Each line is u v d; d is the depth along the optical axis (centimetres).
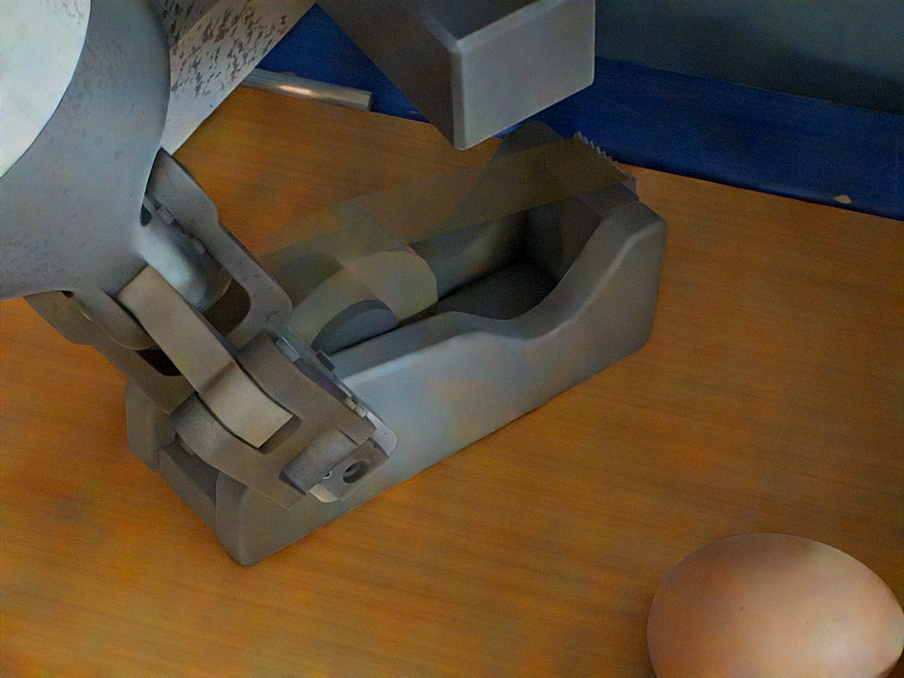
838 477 58.8
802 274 63.3
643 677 55.0
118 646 55.8
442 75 43.3
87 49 42.6
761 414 60.1
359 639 55.8
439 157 66.4
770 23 71.9
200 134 67.1
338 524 58.0
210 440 45.6
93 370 61.4
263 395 45.4
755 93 67.9
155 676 55.2
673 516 58.1
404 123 67.3
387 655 55.5
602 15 73.6
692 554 52.7
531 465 59.2
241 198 65.4
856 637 51.4
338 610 56.4
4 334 62.3
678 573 52.3
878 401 60.4
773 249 63.9
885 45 71.2
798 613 50.9
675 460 59.2
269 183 65.8
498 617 56.2
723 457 59.3
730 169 65.9
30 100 41.8
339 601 56.5
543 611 56.3
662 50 73.8
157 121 44.7
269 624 56.1
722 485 58.7
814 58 72.3
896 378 60.9
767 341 61.8
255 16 46.4
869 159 66.1
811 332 61.9
